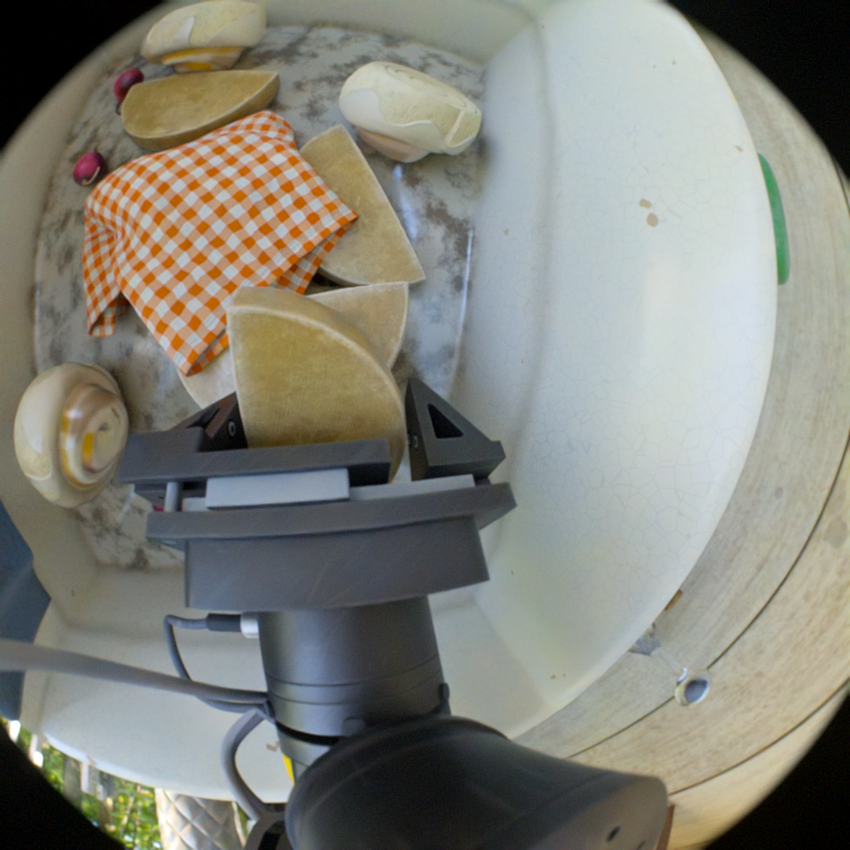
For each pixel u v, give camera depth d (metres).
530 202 0.140
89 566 0.154
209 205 0.094
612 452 0.116
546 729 0.299
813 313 0.056
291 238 0.129
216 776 0.061
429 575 0.065
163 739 0.067
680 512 0.083
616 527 0.113
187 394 0.175
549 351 0.150
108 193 0.059
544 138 0.111
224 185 0.093
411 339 0.225
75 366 0.092
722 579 0.139
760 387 0.053
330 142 0.123
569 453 0.142
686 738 0.099
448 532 0.072
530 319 0.161
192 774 0.055
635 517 0.104
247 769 0.075
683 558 0.081
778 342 0.094
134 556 0.192
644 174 0.068
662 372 0.090
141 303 0.092
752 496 0.125
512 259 0.168
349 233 0.154
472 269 0.214
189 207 0.088
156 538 0.055
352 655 0.055
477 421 0.226
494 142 0.154
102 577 0.159
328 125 0.132
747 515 0.127
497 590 0.203
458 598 0.239
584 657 0.118
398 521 0.068
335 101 0.122
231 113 0.087
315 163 0.127
